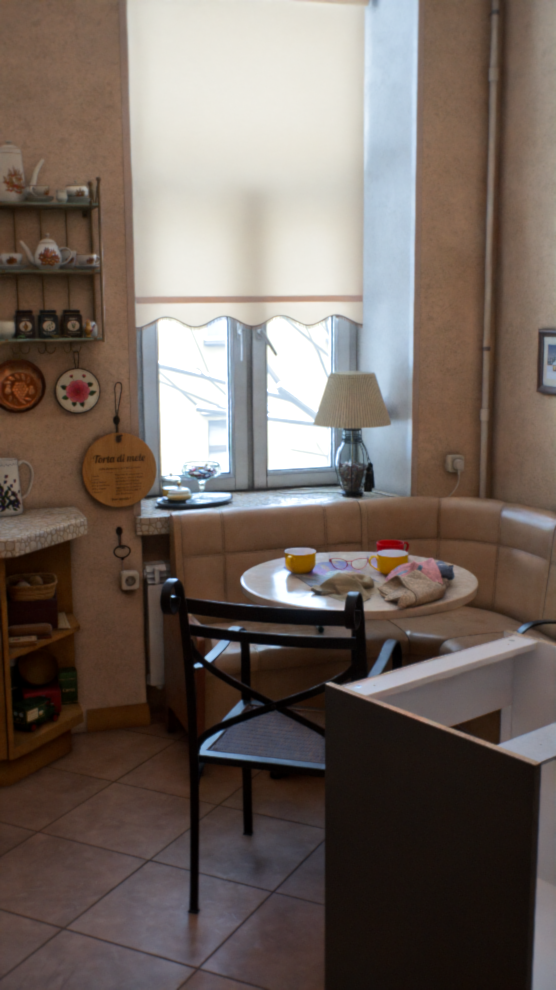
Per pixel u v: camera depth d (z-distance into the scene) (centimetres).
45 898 321.7
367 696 233.6
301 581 377.0
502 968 211.2
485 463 473.6
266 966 288.5
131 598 440.7
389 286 469.6
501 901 209.4
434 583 353.1
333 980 251.5
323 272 474.8
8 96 395.6
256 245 463.9
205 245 457.4
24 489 420.6
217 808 377.5
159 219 449.9
